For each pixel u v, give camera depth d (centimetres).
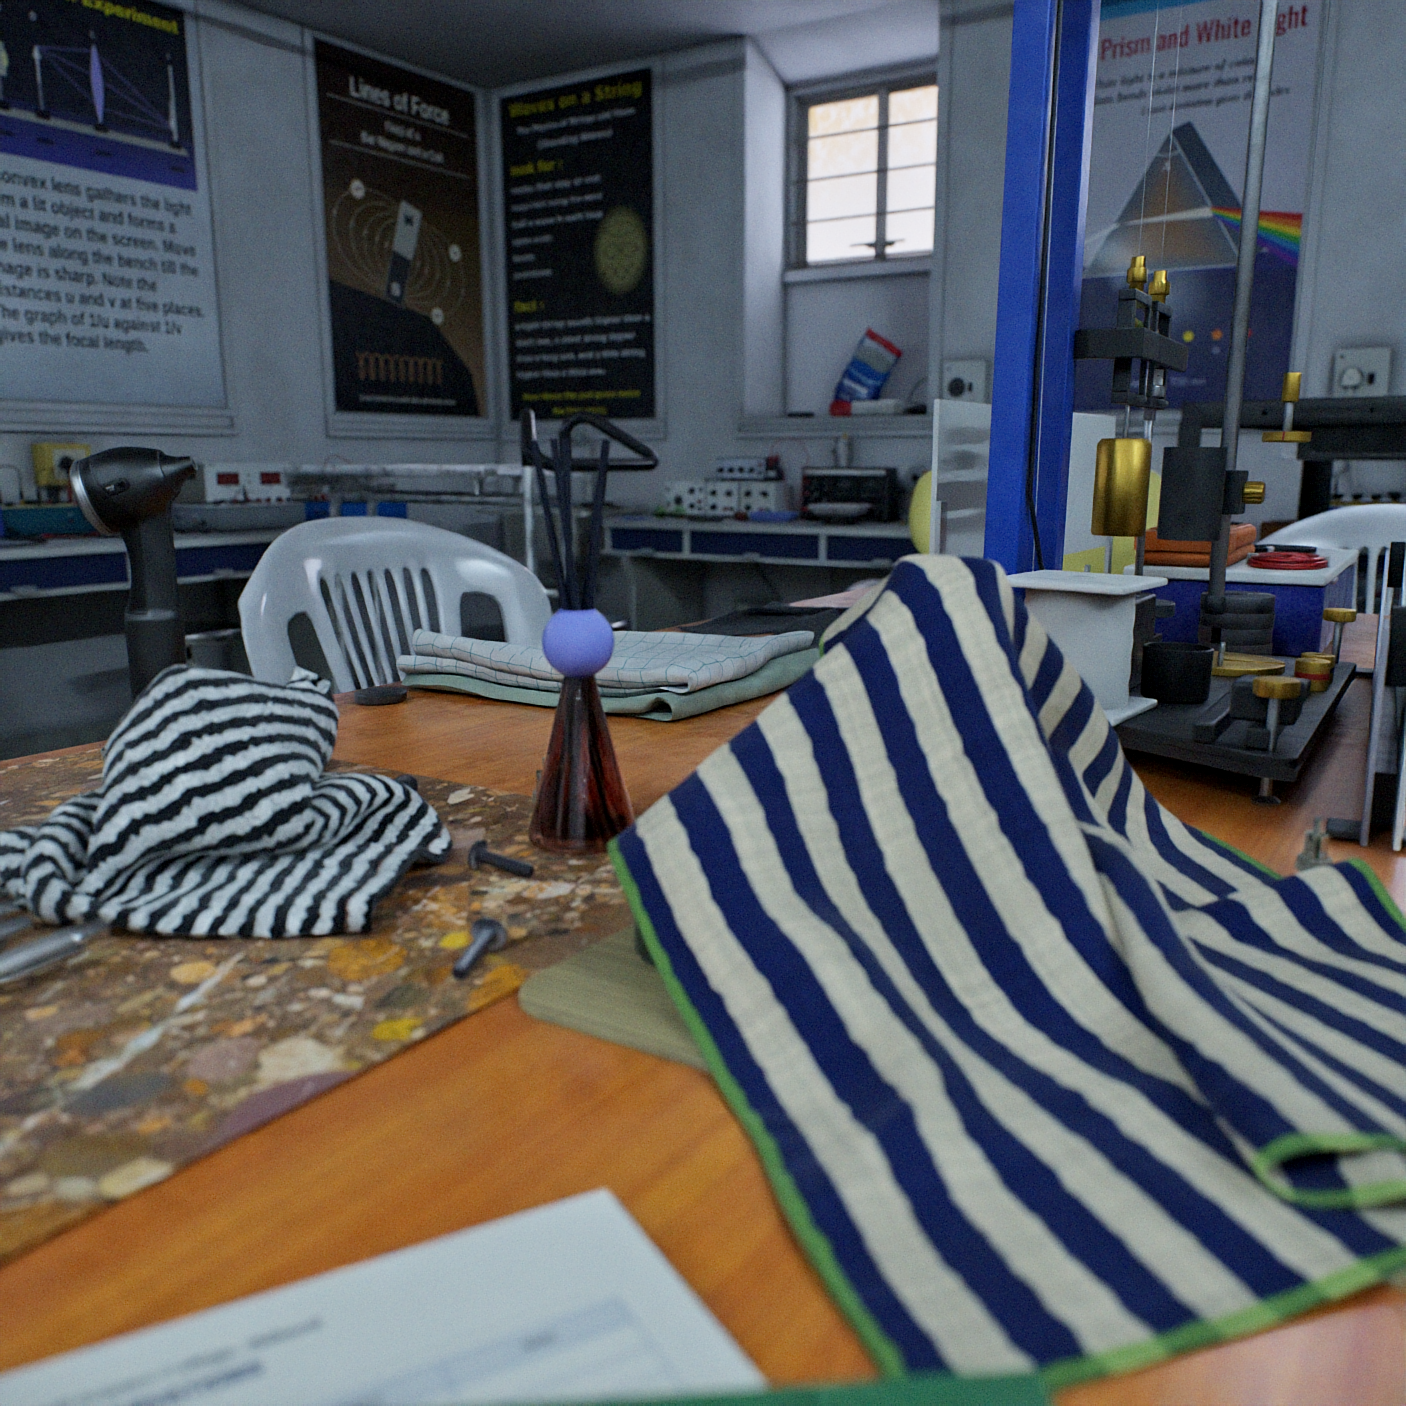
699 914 42.0
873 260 464.5
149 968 45.4
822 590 457.8
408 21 423.6
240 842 50.9
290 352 437.2
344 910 48.2
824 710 47.8
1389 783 62.1
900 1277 28.2
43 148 358.3
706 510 454.6
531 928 49.2
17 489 362.7
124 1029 40.6
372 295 464.6
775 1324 26.9
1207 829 62.7
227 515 366.6
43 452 361.7
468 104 495.2
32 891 48.1
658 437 484.3
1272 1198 30.7
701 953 41.3
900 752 47.4
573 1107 35.9
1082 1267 28.6
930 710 47.9
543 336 507.7
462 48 451.6
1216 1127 34.0
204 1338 25.8
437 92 481.0
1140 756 78.0
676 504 458.4
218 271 409.4
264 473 407.8
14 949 43.5
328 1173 32.6
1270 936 47.5
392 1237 30.0
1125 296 88.8
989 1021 40.1
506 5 408.8
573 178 486.9
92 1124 34.8
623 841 45.1
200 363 407.7
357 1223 30.5
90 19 365.8
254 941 48.0
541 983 43.7
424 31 433.5
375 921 50.0
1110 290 385.2
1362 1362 25.8
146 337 390.9
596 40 443.1
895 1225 29.8
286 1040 39.8
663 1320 26.3
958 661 48.4
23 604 367.6
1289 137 352.1
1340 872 49.3
